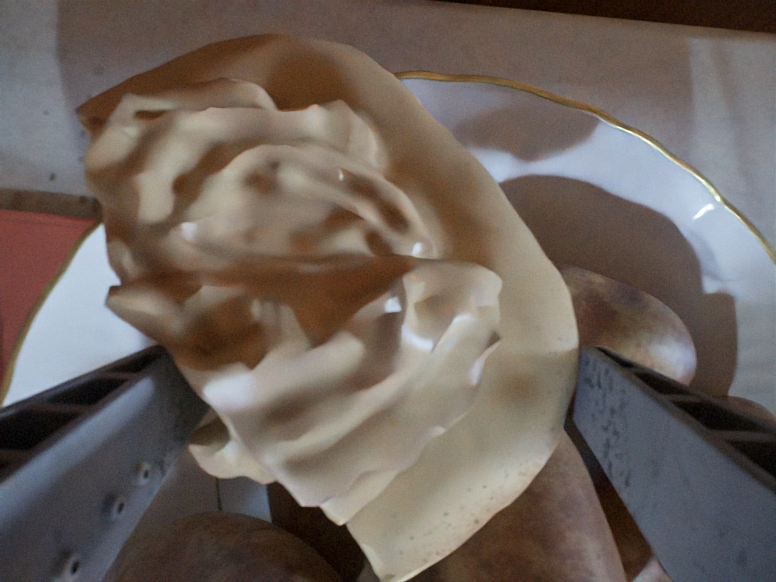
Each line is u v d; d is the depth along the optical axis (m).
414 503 0.094
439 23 0.240
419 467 0.095
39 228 0.231
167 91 0.113
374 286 0.085
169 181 0.095
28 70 0.240
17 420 0.065
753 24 0.336
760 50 0.237
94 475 0.064
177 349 0.080
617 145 0.177
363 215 0.100
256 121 0.104
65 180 0.236
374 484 0.085
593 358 0.098
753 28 0.340
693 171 0.172
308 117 0.106
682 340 0.161
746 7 0.321
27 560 0.052
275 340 0.077
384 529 0.093
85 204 0.235
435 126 0.115
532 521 0.129
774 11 0.322
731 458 0.059
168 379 0.085
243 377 0.077
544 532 0.127
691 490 0.066
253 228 0.097
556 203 0.195
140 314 0.080
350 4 0.242
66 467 0.058
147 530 0.189
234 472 0.090
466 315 0.083
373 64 0.122
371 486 0.085
